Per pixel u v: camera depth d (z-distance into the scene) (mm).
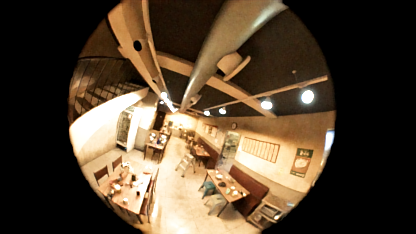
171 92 2299
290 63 344
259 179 1226
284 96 771
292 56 278
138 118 2541
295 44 177
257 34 311
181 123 7887
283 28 150
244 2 78
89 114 371
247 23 158
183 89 1803
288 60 336
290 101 782
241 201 950
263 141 1639
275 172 973
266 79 687
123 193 343
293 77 435
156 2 156
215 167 3082
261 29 260
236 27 192
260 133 1832
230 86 993
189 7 241
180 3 205
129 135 2029
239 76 839
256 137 1912
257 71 648
